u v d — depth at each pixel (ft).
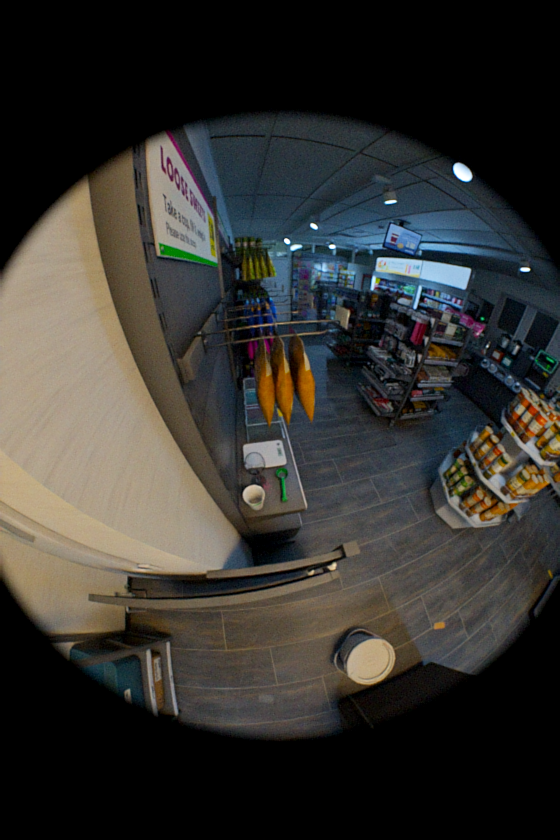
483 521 3.286
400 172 1.728
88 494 0.426
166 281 0.813
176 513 1.048
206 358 1.824
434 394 6.313
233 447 3.160
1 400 0.166
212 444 1.742
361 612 3.095
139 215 0.388
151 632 2.469
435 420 7.960
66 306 0.331
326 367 11.361
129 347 0.713
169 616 2.874
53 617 0.956
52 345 0.309
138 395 0.824
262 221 7.396
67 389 0.384
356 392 9.444
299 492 2.877
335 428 7.558
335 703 1.481
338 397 9.088
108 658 0.933
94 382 0.511
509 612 1.827
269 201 4.708
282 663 2.312
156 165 0.330
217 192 2.930
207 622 2.925
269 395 1.425
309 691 1.771
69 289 0.323
